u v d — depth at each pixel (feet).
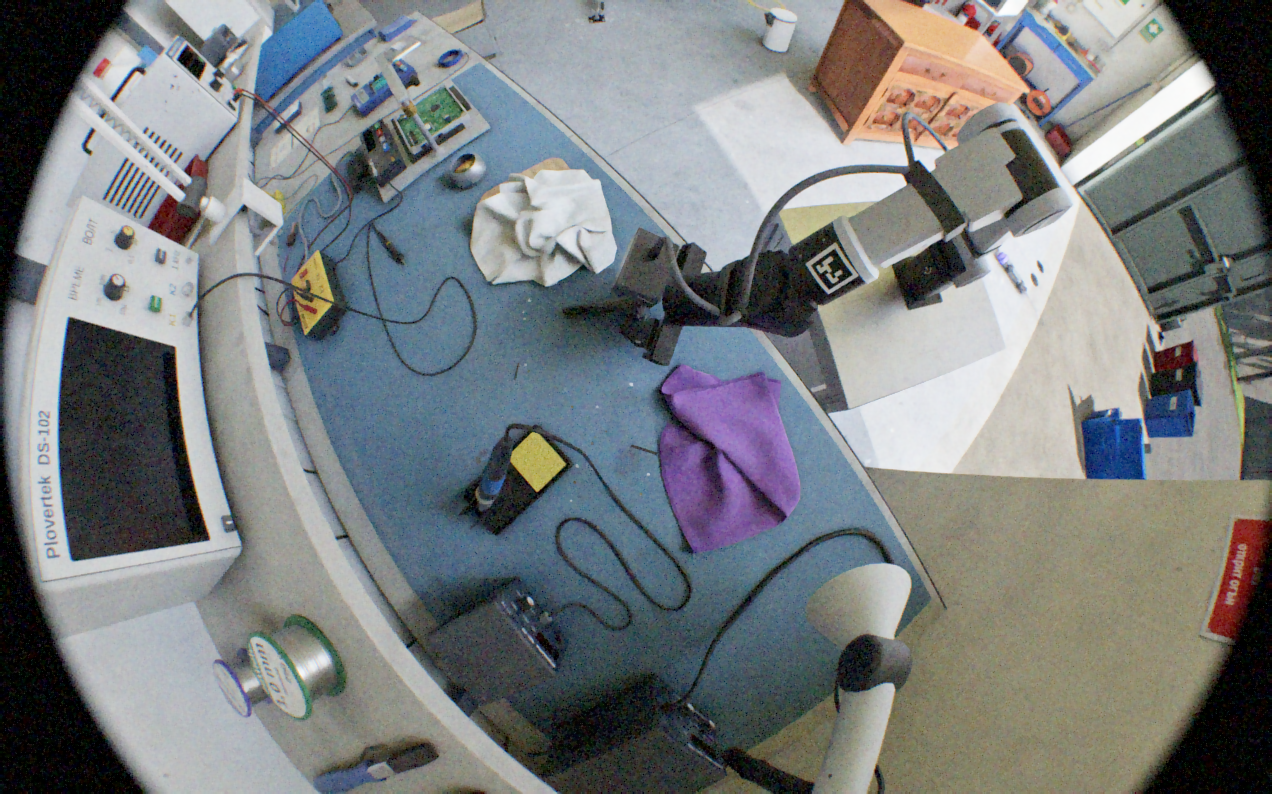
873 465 4.377
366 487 1.604
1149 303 4.676
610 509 1.602
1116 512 0.879
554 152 1.872
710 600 1.538
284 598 0.491
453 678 1.459
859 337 1.635
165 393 0.388
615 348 1.703
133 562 0.183
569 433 1.649
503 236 1.772
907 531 2.664
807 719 1.416
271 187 1.953
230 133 0.732
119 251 0.266
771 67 5.437
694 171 4.986
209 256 0.624
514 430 1.651
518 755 1.383
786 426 1.651
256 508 0.520
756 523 1.567
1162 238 3.275
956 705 0.982
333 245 1.816
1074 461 4.284
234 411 0.551
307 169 1.954
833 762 0.595
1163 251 3.422
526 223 1.623
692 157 5.028
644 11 5.764
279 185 1.949
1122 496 0.889
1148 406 4.283
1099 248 5.118
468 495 1.594
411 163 1.836
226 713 0.374
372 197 1.861
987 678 0.966
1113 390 4.493
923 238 0.693
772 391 1.659
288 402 1.716
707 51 5.487
